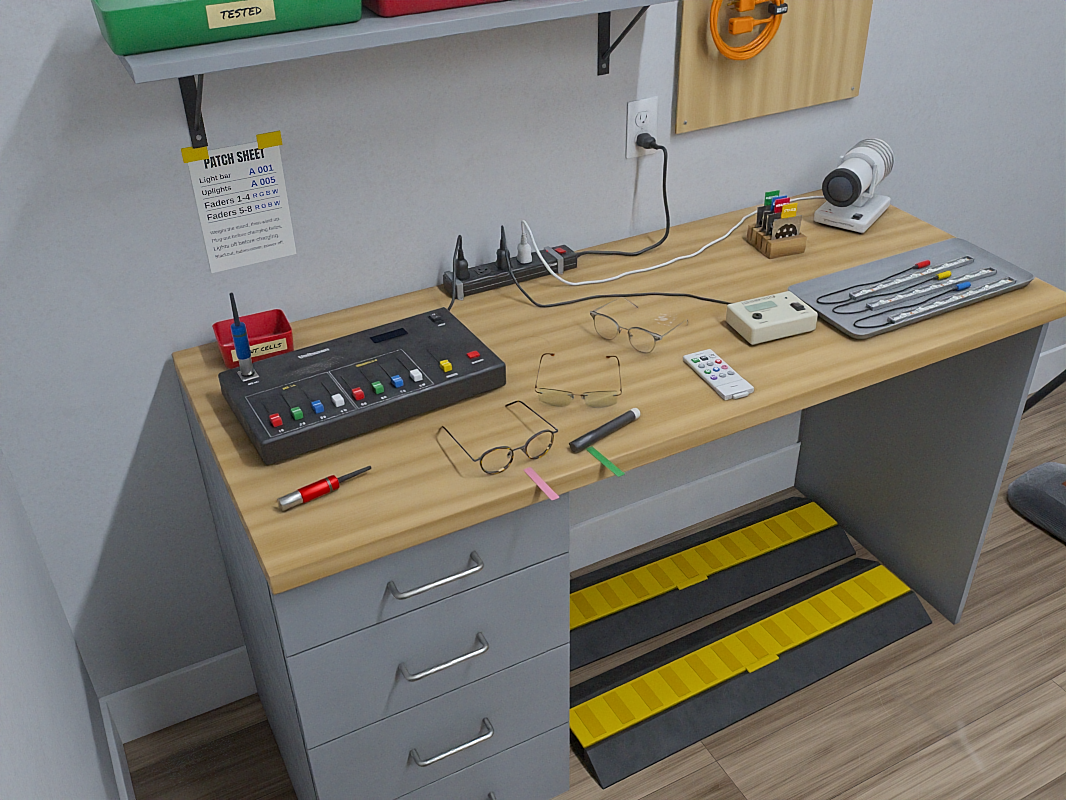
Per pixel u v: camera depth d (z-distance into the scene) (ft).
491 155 6.210
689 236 6.941
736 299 6.215
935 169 8.146
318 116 5.589
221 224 5.627
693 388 5.428
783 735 7.064
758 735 7.068
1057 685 7.378
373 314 6.125
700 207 7.191
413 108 5.825
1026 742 6.983
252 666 7.094
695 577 8.110
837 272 6.350
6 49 4.734
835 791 6.697
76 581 6.313
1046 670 7.493
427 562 4.796
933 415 7.456
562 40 6.052
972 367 6.999
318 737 5.037
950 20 7.431
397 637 4.950
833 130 7.424
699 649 7.517
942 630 7.830
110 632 6.619
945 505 7.599
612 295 6.248
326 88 5.533
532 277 6.452
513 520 4.927
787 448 8.985
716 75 6.617
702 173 7.049
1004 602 8.060
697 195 7.125
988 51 7.772
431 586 4.719
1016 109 8.249
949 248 6.704
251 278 5.872
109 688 6.837
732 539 8.486
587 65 6.214
